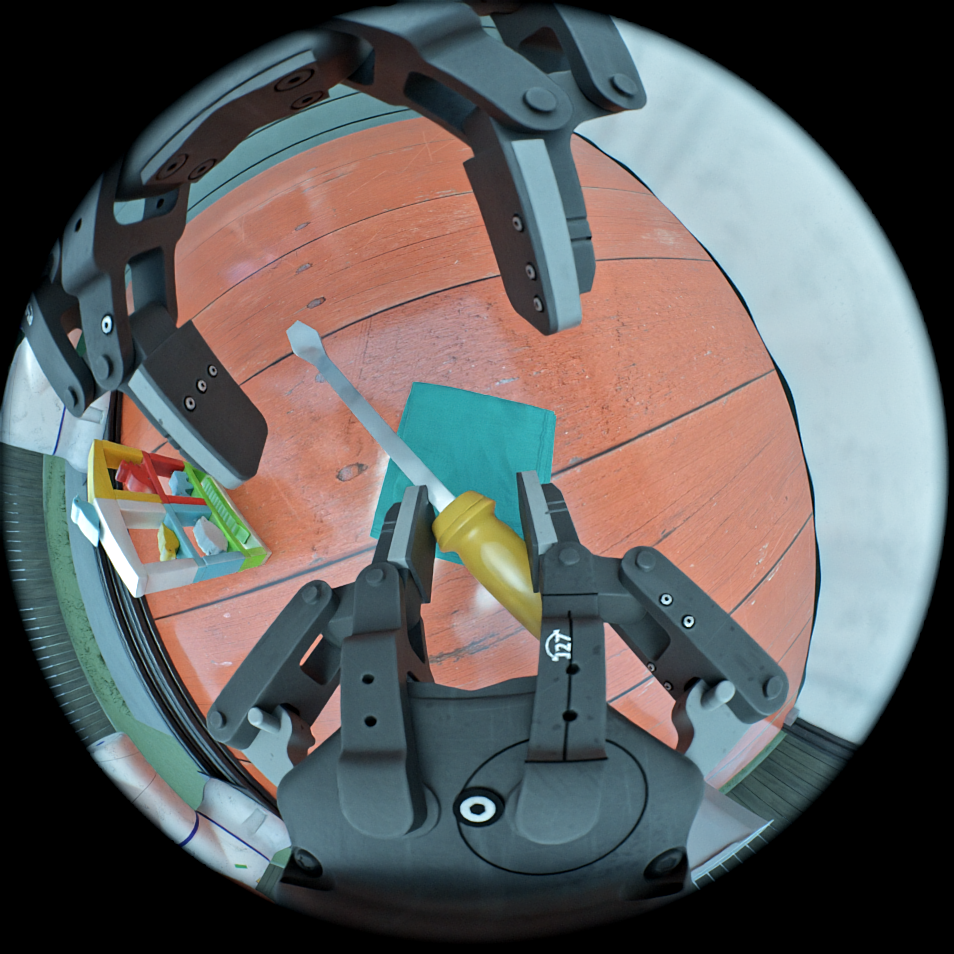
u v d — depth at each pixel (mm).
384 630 61
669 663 52
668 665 52
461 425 288
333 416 289
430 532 108
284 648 56
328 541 276
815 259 133
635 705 266
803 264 165
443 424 287
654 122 205
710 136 130
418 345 299
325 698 63
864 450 163
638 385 306
